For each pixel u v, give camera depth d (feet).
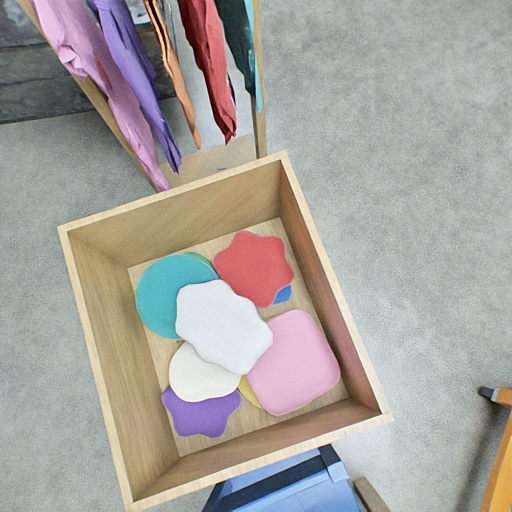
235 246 3.250
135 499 2.282
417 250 4.494
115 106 2.381
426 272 4.438
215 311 2.927
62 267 4.694
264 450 2.382
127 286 3.449
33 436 4.320
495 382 4.167
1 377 4.470
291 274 3.225
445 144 4.735
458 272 4.418
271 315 3.334
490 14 5.040
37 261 4.727
